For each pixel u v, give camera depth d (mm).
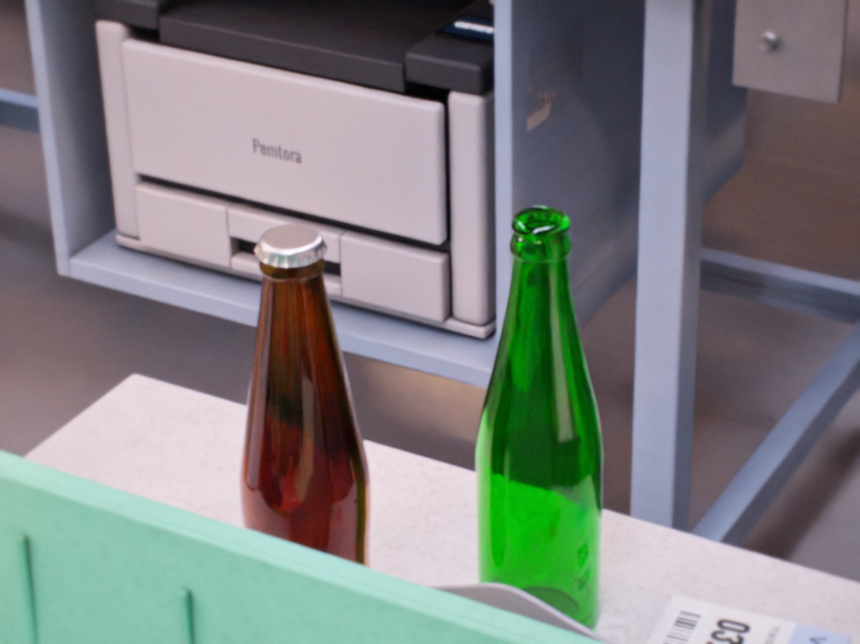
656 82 1685
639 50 1933
